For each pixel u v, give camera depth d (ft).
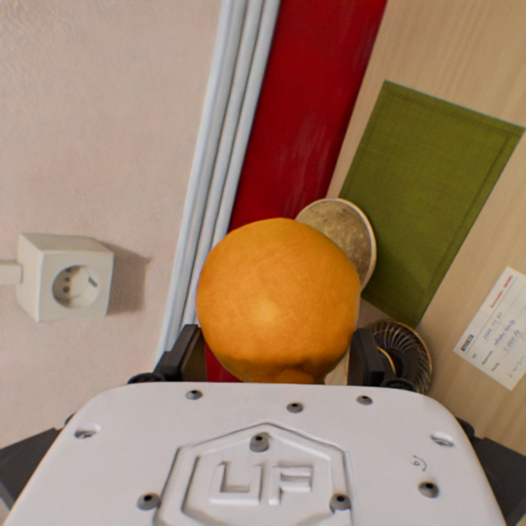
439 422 0.377
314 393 0.403
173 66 1.331
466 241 1.624
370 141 1.792
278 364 0.569
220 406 0.380
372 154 1.794
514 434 1.613
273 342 0.553
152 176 1.452
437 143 1.628
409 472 0.320
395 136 1.724
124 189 1.409
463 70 1.551
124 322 1.650
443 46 1.583
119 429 0.353
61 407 1.641
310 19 1.575
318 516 0.283
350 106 1.909
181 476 0.306
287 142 1.768
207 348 2.024
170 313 1.739
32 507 0.288
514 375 1.584
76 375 1.619
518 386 1.582
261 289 0.541
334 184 1.938
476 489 0.315
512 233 1.525
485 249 1.587
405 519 0.282
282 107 1.671
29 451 0.435
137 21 1.221
